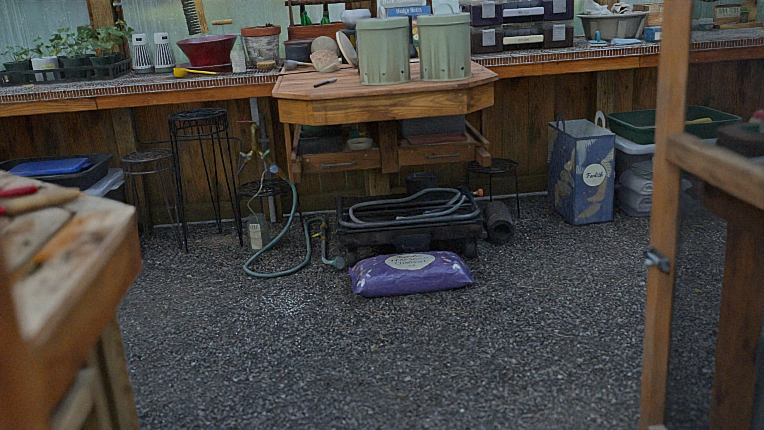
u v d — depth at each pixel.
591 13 3.199
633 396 1.972
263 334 2.468
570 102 3.680
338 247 2.865
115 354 1.332
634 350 2.199
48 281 0.957
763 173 1.142
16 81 3.062
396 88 2.256
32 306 0.882
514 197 3.769
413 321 2.484
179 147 3.587
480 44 3.037
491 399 2.004
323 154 2.505
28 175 3.138
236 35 3.127
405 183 3.741
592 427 1.850
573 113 3.699
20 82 3.068
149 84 2.893
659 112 1.461
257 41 3.135
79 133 3.525
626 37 3.160
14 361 0.509
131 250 1.237
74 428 0.969
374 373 2.174
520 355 2.226
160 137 3.563
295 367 2.236
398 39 2.295
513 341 2.307
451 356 2.245
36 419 0.536
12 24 3.327
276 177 3.580
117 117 3.429
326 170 2.520
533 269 2.851
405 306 2.599
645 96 3.703
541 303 2.545
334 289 2.795
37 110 2.899
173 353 2.372
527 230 3.259
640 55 3.033
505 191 3.753
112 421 1.383
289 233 3.448
